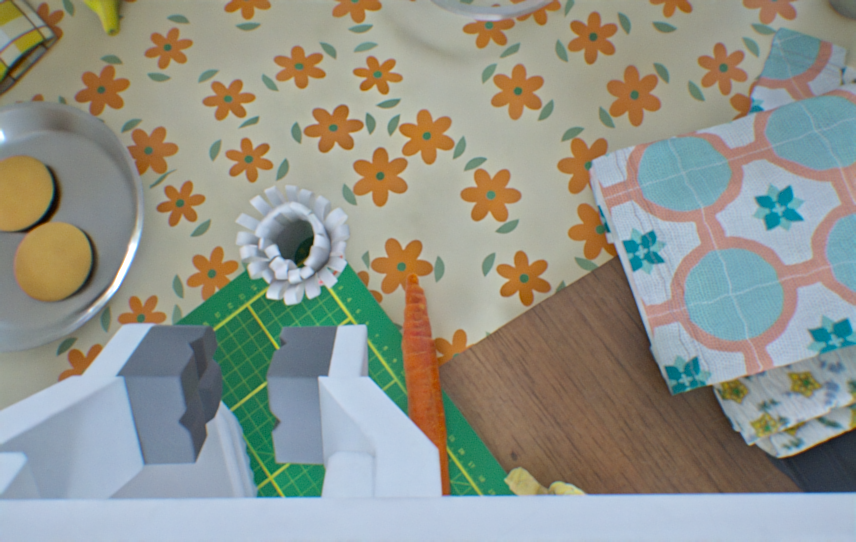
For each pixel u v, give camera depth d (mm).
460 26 419
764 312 346
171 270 404
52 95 434
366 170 406
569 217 389
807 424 343
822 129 360
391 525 55
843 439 341
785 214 352
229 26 433
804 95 383
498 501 59
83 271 399
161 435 93
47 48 439
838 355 346
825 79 387
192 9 438
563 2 417
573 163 395
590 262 383
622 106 400
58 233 405
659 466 359
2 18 430
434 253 392
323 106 416
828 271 342
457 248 391
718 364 347
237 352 387
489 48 415
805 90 386
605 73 405
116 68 434
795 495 61
